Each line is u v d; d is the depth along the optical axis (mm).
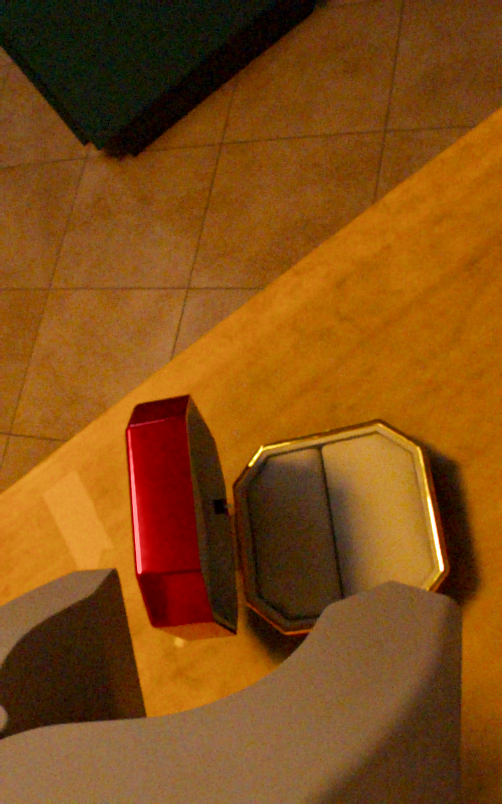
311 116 1414
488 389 282
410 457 272
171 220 1504
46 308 1596
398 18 1380
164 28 1347
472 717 255
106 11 1270
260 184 1428
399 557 263
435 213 310
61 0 1218
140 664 319
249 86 1503
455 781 150
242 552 290
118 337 1488
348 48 1416
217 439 330
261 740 108
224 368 338
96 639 174
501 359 282
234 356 337
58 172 1689
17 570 361
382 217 321
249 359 333
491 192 300
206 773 104
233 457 325
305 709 113
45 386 1541
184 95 1516
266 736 109
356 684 118
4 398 1584
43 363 1559
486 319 289
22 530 366
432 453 286
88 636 171
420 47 1342
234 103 1509
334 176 1357
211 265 1431
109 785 105
